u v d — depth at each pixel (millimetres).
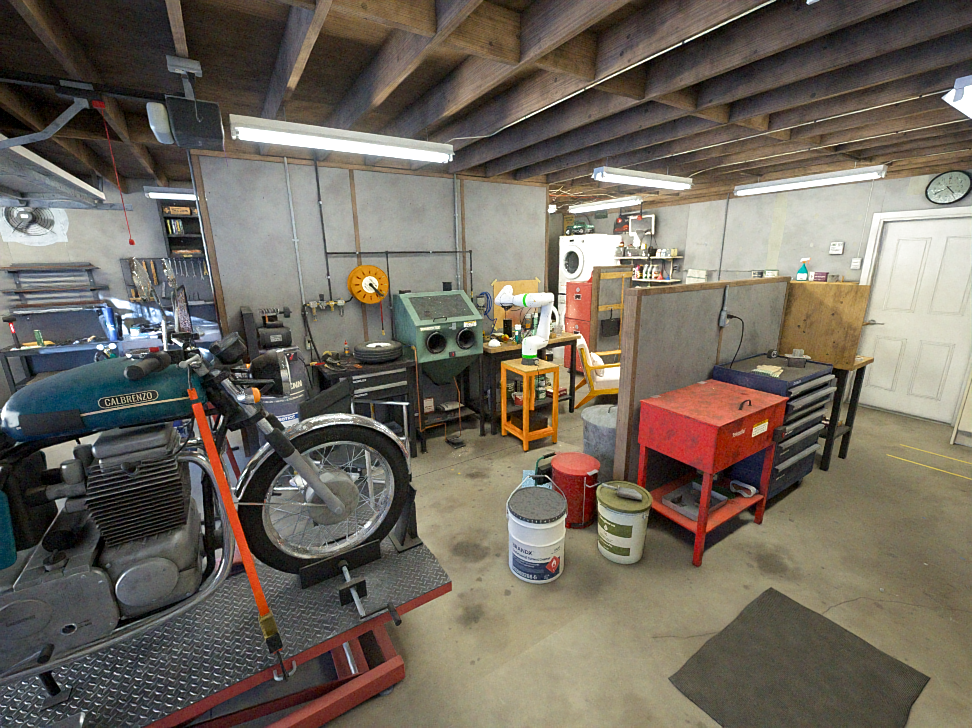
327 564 1660
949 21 1517
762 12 1662
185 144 1979
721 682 1717
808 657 1816
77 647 1172
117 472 1200
